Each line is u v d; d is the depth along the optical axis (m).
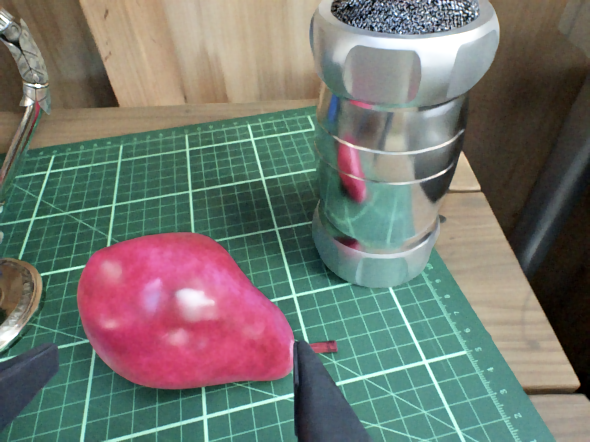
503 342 0.197
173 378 0.154
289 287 0.221
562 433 0.169
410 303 0.211
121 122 0.353
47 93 0.159
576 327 0.717
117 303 0.148
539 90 0.468
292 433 0.170
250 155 0.307
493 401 0.176
